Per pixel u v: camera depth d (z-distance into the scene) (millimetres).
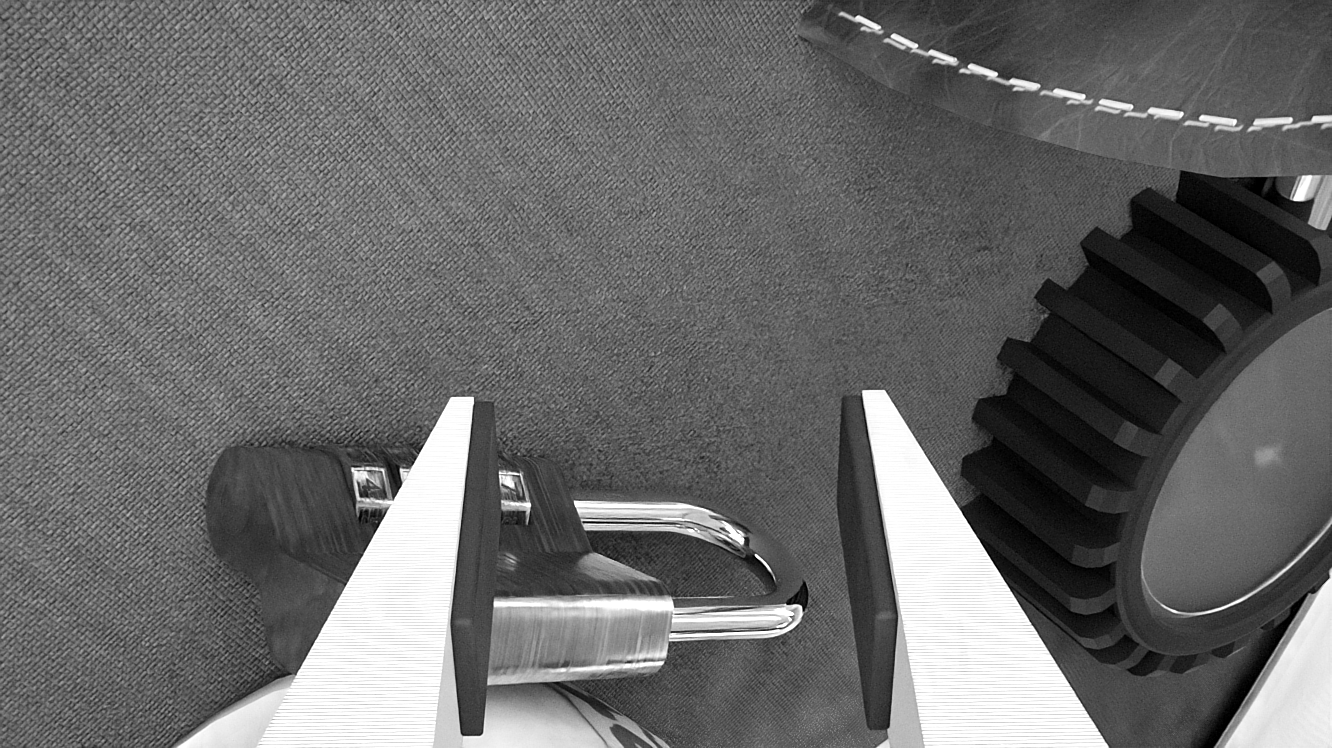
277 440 257
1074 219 327
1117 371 323
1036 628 384
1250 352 315
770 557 289
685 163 273
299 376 254
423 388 266
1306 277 320
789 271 295
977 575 169
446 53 242
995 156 308
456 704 172
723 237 284
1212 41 226
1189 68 225
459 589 171
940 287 316
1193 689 432
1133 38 234
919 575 169
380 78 238
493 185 256
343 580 229
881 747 370
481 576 176
